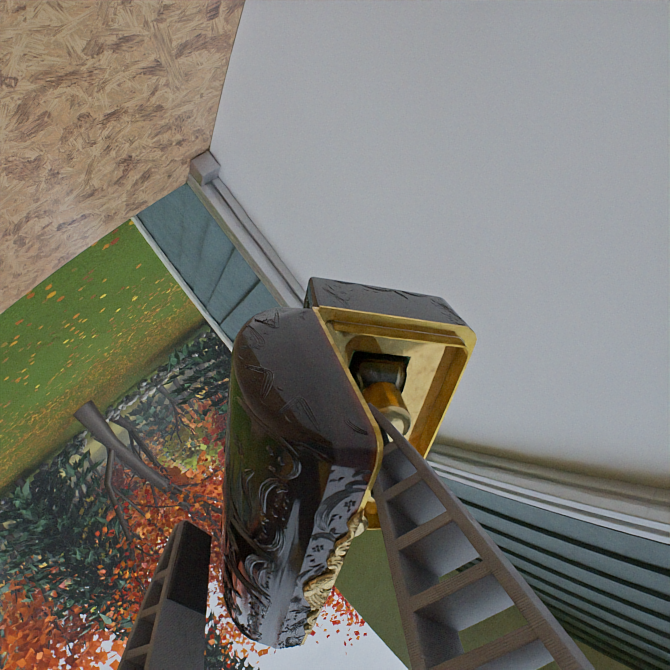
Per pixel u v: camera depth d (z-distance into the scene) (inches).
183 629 3.36
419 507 2.91
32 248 17.43
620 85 6.53
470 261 13.72
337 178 16.20
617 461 13.85
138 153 17.72
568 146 8.39
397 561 2.34
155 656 2.90
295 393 2.89
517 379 15.87
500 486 19.90
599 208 8.79
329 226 19.21
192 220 42.10
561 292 11.44
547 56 7.27
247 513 3.21
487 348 16.15
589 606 29.05
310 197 18.71
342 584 77.20
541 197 9.93
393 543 2.46
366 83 11.62
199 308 73.04
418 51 9.53
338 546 3.04
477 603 2.10
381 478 3.04
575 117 7.77
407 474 3.35
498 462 20.91
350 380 3.20
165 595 3.48
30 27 7.41
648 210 7.79
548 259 11.07
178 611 3.46
